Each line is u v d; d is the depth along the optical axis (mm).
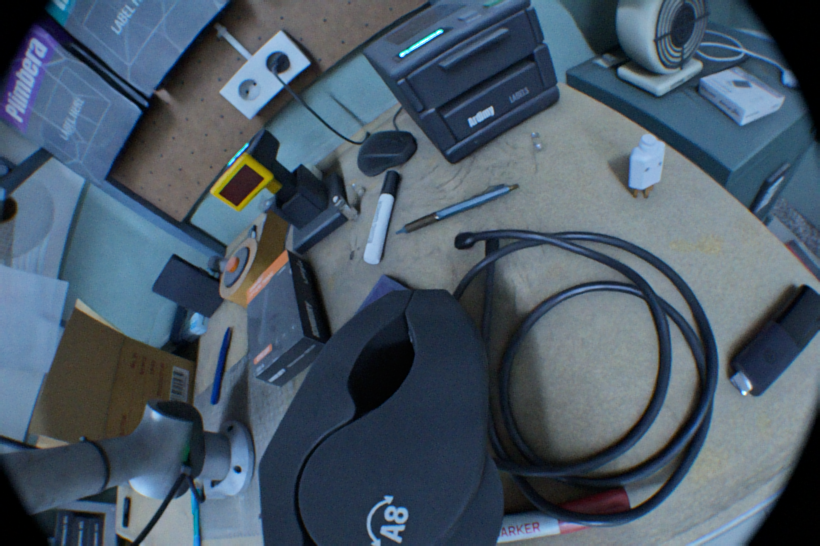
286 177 376
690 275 152
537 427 174
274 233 469
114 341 360
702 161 294
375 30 394
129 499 467
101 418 276
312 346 298
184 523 316
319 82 460
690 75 309
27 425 642
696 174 171
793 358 79
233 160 312
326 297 359
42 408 198
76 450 123
